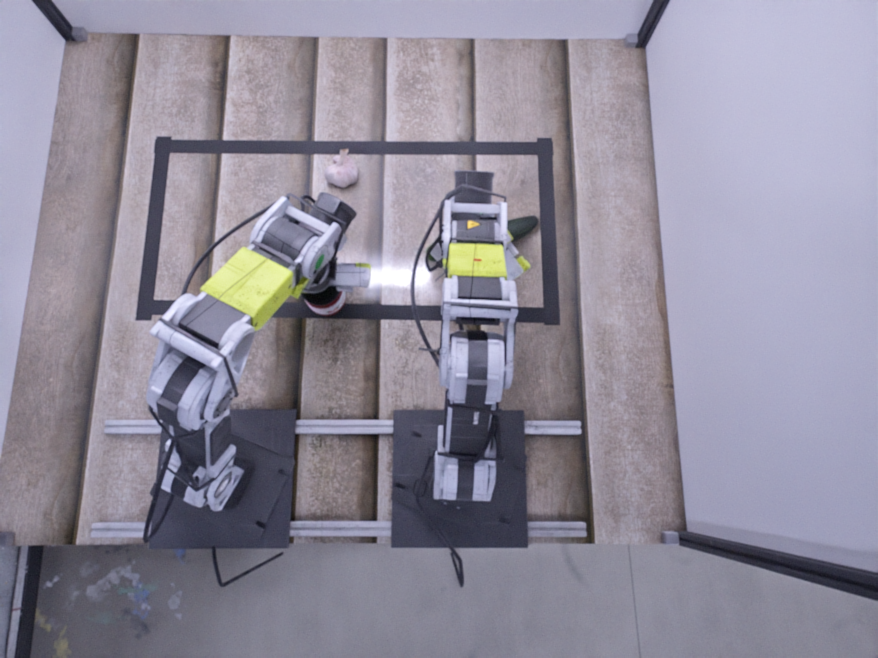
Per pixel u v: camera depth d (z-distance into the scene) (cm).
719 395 87.5
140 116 113.8
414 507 95.2
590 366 104.1
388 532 95.8
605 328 105.6
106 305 105.6
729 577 170.5
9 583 155.3
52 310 105.3
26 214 105.7
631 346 105.0
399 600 168.2
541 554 171.3
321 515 98.2
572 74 116.7
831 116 63.9
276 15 112.7
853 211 60.5
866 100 59.0
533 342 105.0
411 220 109.7
